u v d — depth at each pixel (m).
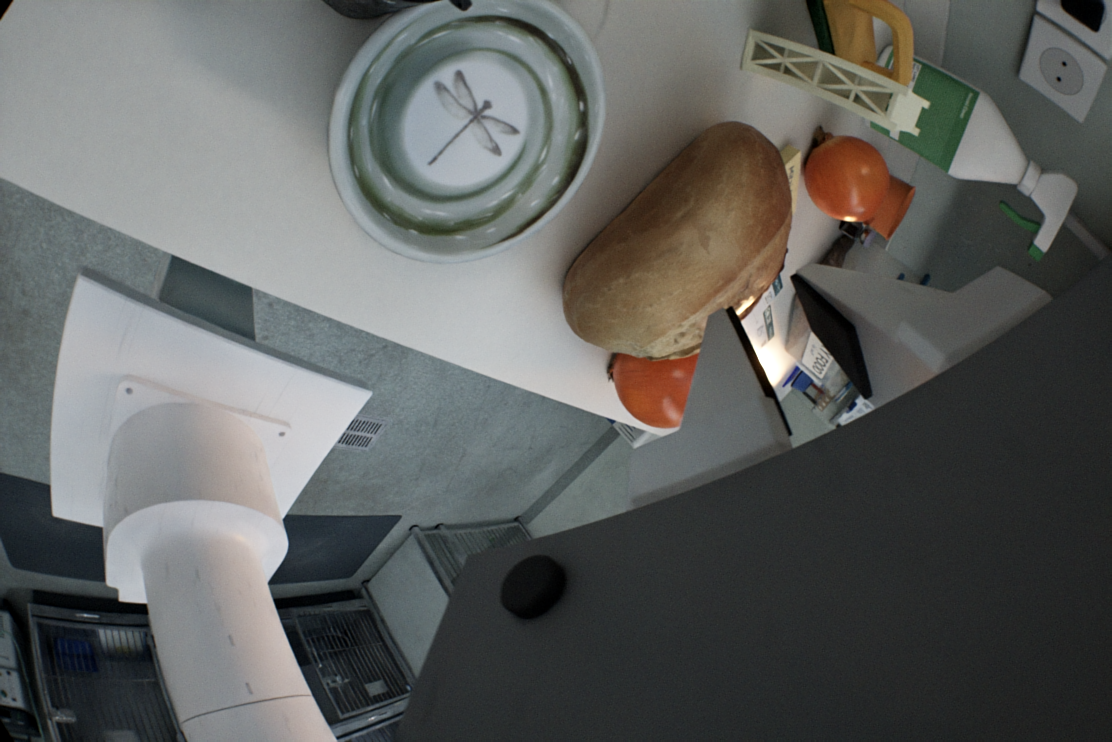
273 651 0.127
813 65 0.165
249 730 0.083
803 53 0.140
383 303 0.154
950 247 0.448
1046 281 0.287
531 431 2.302
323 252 0.122
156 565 0.112
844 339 0.061
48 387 0.438
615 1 0.113
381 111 0.095
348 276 0.135
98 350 0.110
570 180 0.144
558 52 0.108
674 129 0.183
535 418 2.227
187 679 0.083
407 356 1.356
